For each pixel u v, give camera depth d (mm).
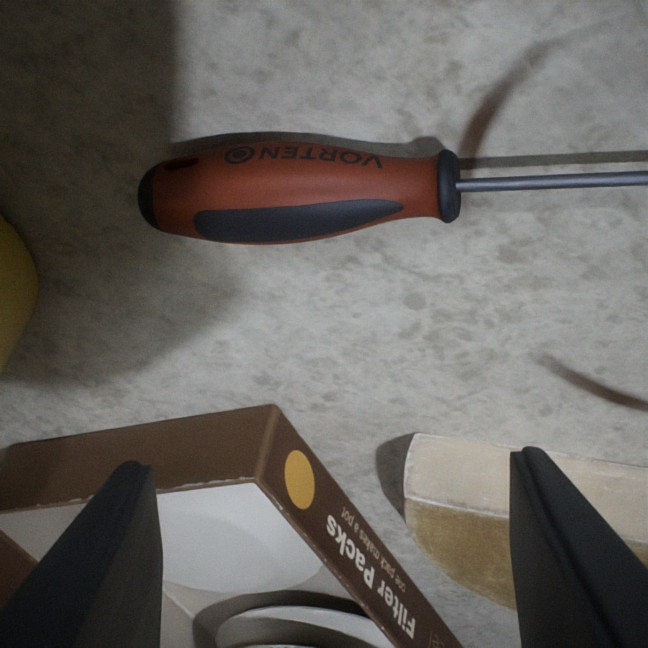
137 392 359
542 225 278
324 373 336
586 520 87
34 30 258
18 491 372
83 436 380
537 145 260
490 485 337
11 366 359
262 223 256
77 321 336
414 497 333
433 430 349
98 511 93
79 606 80
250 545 380
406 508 339
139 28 253
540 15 234
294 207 253
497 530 337
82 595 81
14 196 300
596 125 253
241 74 258
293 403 350
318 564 397
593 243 280
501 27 238
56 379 361
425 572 415
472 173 269
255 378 343
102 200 296
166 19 250
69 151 285
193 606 462
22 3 253
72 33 257
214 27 250
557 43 239
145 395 359
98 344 343
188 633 465
